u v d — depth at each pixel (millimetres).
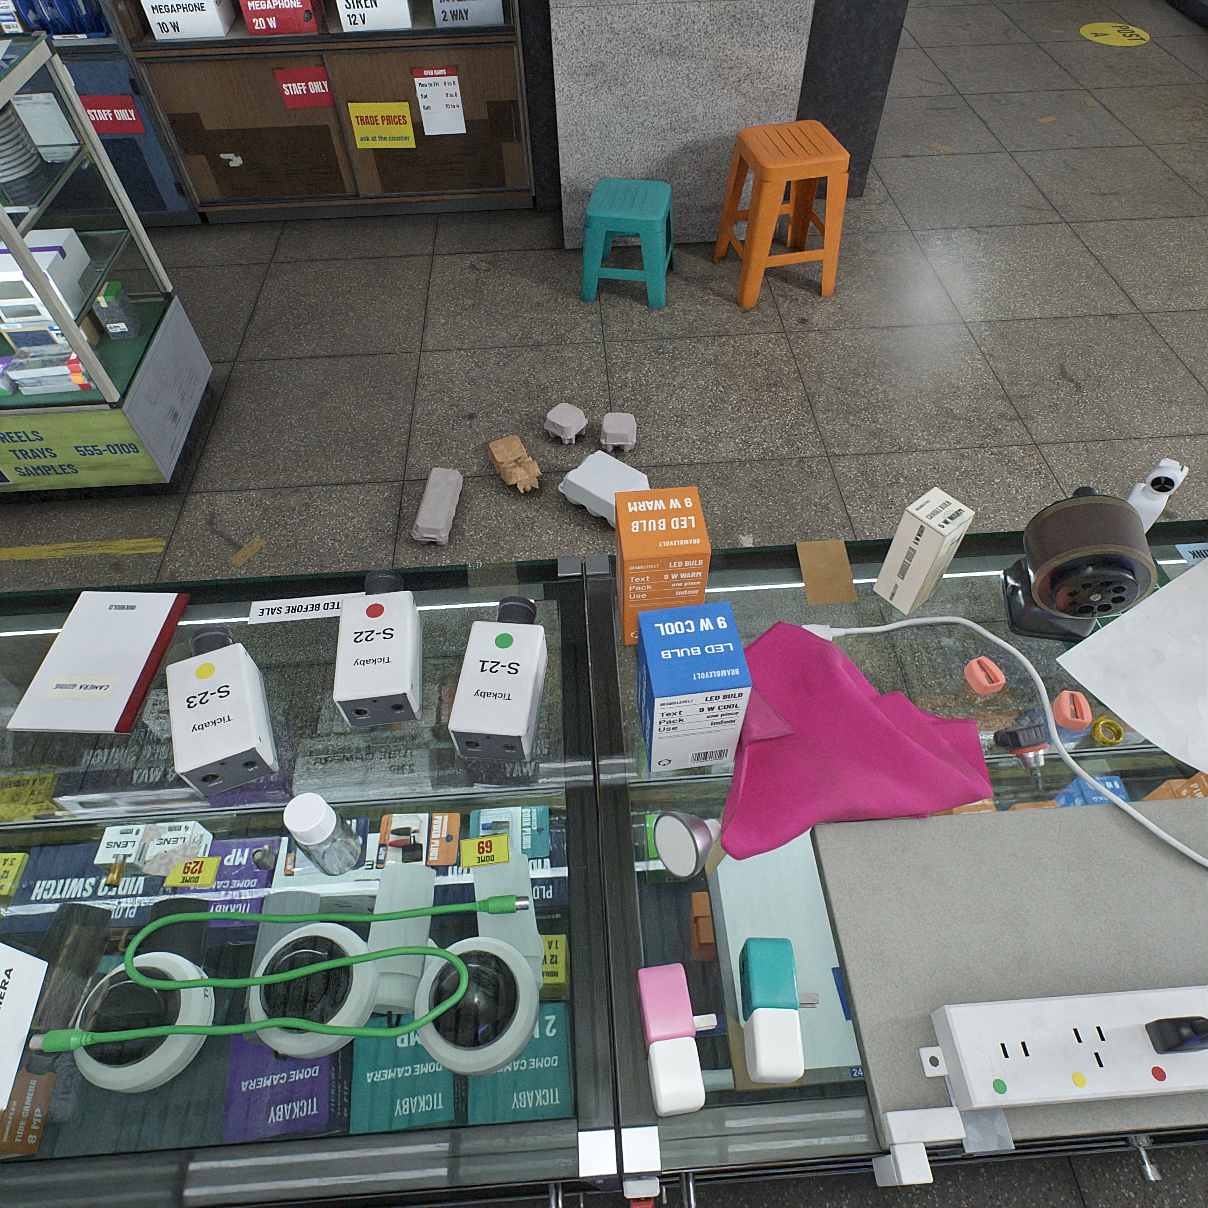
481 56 2686
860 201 3129
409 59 2679
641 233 2527
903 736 612
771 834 589
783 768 622
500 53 2682
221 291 2816
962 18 4344
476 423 2357
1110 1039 481
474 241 2995
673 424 2339
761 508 2126
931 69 3920
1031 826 593
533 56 2694
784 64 2510
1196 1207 1215
